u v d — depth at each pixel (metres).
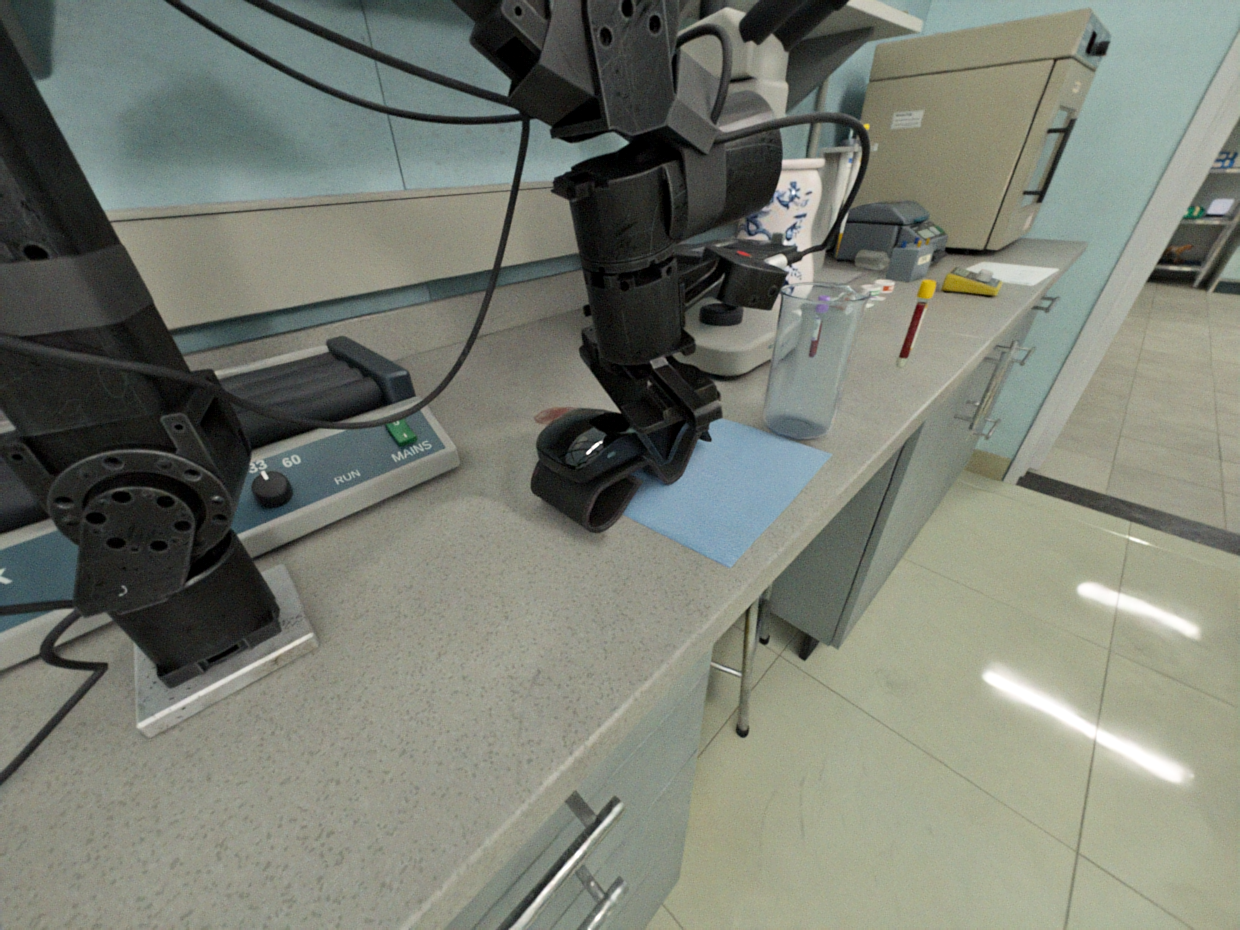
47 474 0.187
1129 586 1.385
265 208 0.509
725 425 0.494
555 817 0.331
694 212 0.250
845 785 0.975
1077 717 1.074
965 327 0.740
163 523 0.204
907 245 1.015
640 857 0.542
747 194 0.260
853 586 1.018
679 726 0.457
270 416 0.241
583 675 0.261
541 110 0.239
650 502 0.388
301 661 0.274
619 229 0.243
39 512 0.310
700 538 0.349
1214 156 1.304
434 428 0.429
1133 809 0.923
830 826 0.917
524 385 0.606
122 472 0.196
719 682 1.176
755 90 0.484
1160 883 0.830
